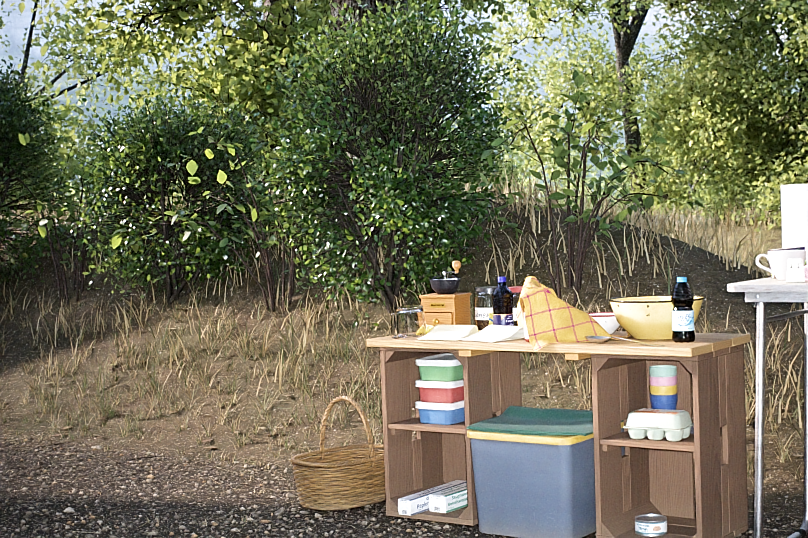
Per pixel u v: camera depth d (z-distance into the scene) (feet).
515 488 11.447
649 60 73.940
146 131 19.610
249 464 15.655
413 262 17.108
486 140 16.577
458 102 17.373
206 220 20.674
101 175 19.417
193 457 16.258
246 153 20.148
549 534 11.287
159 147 19.236
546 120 67.002
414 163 16.745
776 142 64.530
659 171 17.390
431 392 12.367
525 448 11.348
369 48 17.381
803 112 59.412
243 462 15.798
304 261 18.075
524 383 15.478
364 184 16.849
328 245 16.934
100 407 18.724
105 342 20.263
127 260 20.109
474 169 17.891
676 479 11.815
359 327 17.751
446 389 12.271
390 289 17.720
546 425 11.772
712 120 60.926
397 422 12.580
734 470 11.205
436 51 17.670
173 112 20.324
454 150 16.872
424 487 13.009
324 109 16.774
